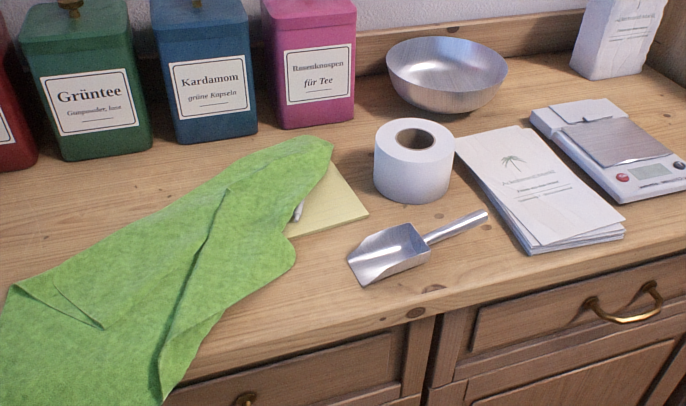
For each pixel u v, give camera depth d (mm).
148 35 733
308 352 568
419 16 848
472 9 871
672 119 790
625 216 619
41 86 595
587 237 573
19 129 619
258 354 487
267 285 522
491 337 660
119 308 484
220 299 491
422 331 597
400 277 536
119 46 596
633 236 594
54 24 592
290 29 646
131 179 640
